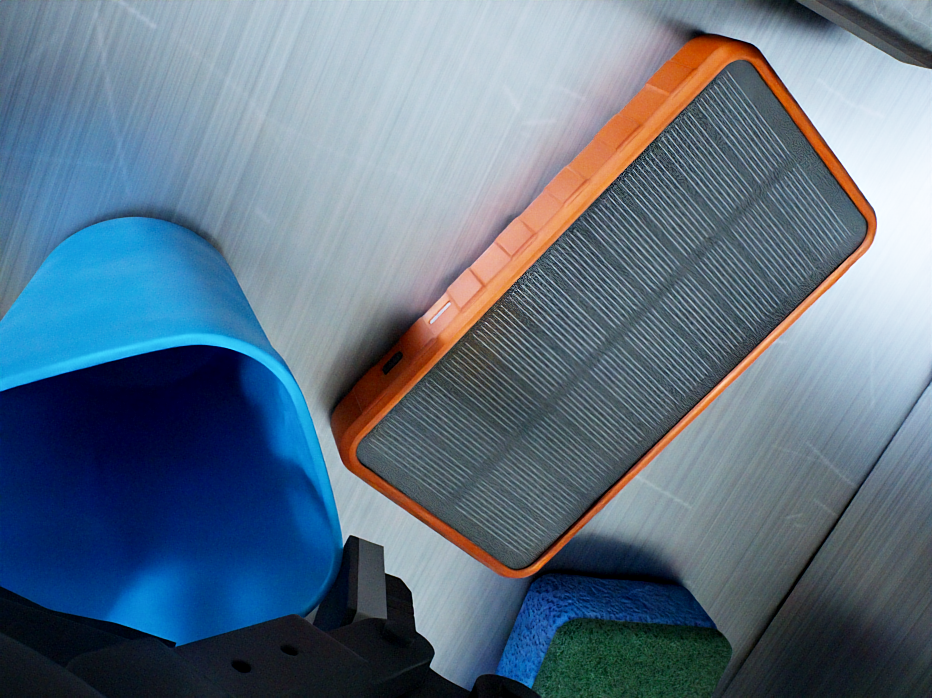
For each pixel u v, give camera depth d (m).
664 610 0.325
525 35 0.248
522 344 0.265
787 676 0.354
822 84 0.277
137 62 0.225
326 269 0.259
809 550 0.359
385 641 0.143
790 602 0.362
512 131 0.257
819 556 0.357
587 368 0.274
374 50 0.239
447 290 0.268
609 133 0.256
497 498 0.285
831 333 0.318
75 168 0.231
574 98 0.258
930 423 0.332
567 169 0.261
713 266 0.272
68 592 0.190
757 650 0.369
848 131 0.286
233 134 0.238
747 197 0.265
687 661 0.318
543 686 0.306
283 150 0.243
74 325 0.165
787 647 0.357
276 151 0.242
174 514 0.213
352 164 0.249
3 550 0.181
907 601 0.320
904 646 0.316
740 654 0.373
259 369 0.227
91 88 0.225
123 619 0.187
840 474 0.346
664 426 0.291
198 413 0.244
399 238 0.261
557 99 0.257
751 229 0.270
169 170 0.237
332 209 0.253
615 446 0.289
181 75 0.229
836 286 0.310
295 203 0.249
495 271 0.256
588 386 0.277
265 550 0.197
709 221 0.265
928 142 0.296
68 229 0.237
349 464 0.265
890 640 0.321
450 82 0.247
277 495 0.205
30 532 0.194
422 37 0.241
